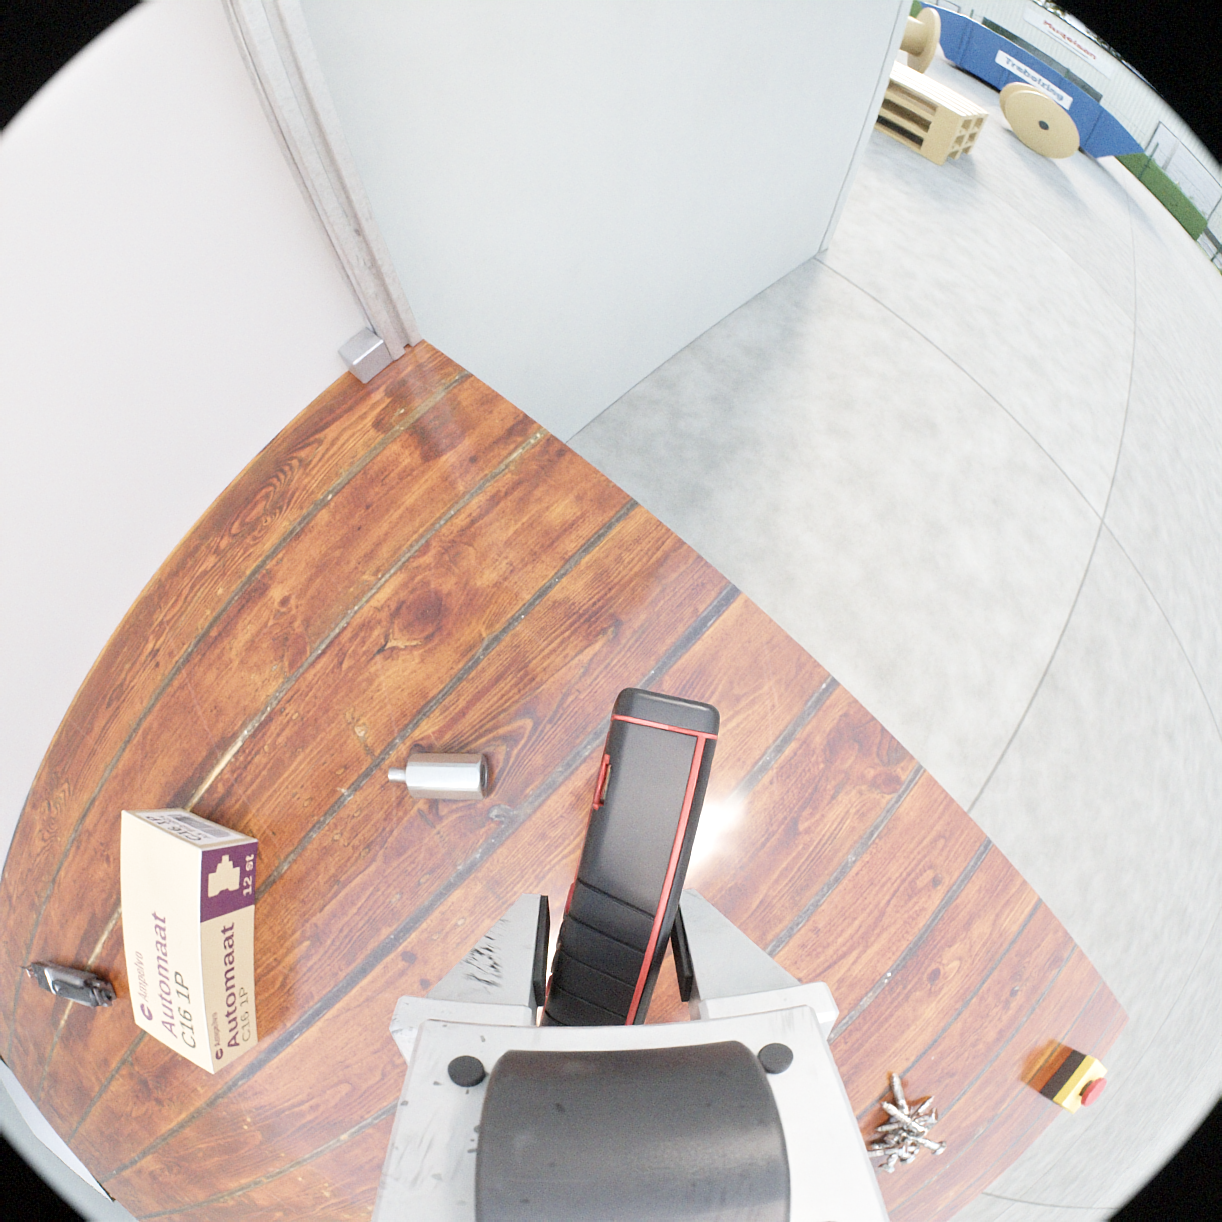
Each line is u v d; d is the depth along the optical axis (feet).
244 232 0.931
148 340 0.931
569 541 1.479
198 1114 1.016
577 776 1.340
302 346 1.409
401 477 1.536
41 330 0.599
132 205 0.587
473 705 1.383
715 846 1.294
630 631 1.421
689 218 2.880
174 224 0.738
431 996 0.327
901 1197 0.919
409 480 1.533
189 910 0.989
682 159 2.318
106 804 1.304
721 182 2.728
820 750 1.343
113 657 1.424
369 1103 1.103
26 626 1.041
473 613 1.437
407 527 1.498
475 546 1.480
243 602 1.457
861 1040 1.140
